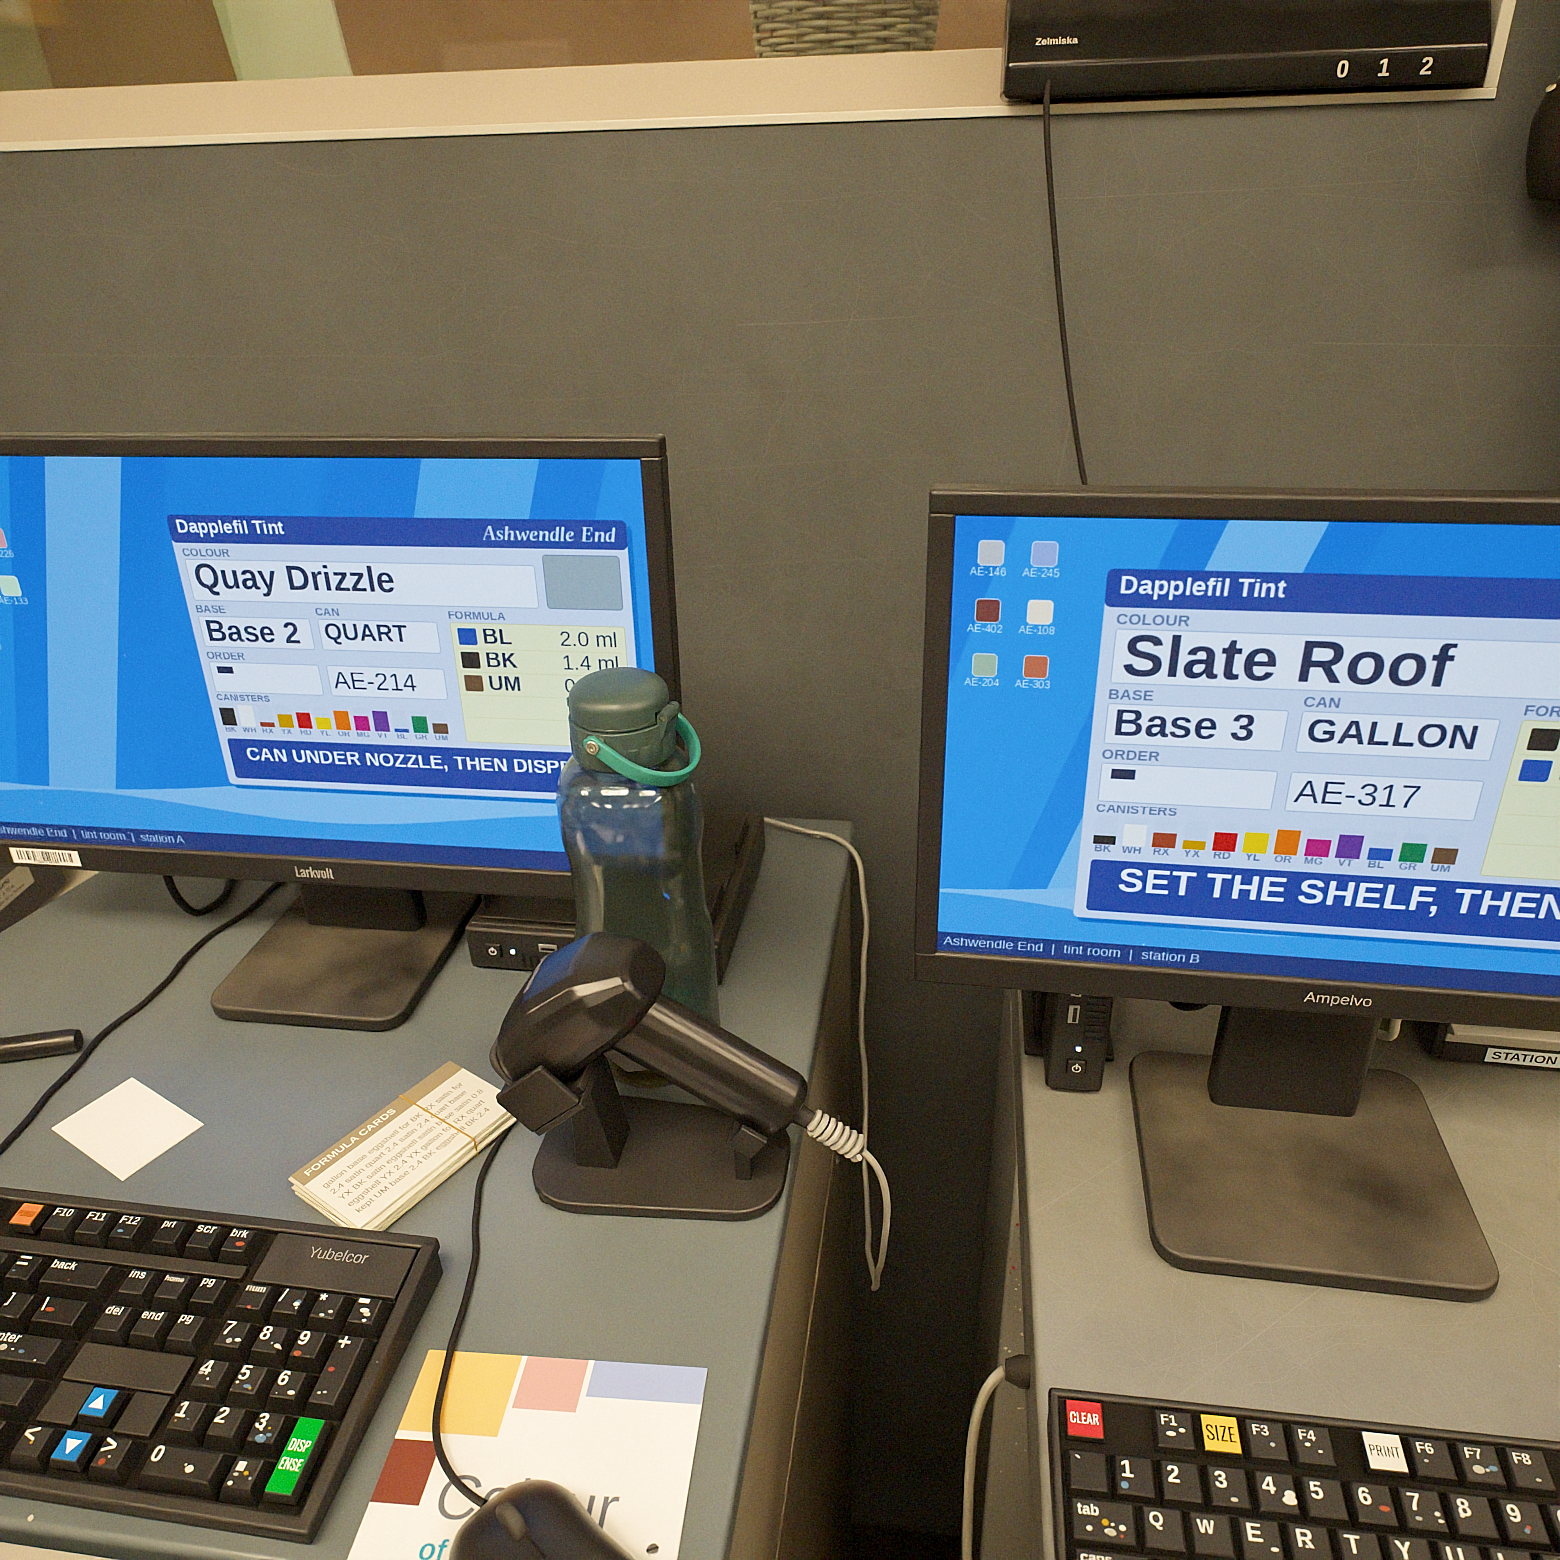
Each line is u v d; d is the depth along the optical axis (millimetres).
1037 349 833
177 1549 491
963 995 1117
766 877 920
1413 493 499
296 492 678
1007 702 567
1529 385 799
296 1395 525
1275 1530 477
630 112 898
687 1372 551
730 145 799
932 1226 1272
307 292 888
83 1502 498
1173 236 787
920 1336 1362
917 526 906
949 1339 1358
